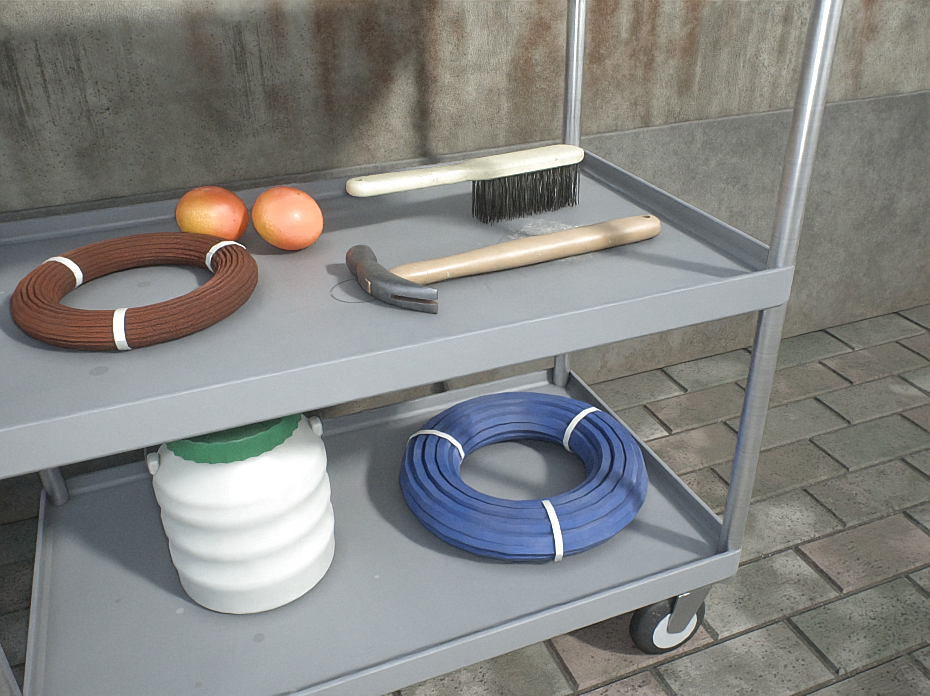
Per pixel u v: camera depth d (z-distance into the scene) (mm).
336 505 1048
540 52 1240
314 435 900
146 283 813
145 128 1086
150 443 603
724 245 860
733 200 1491
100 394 635
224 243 814
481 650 844
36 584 910
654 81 1334
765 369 815
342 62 1141
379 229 927
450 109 1229
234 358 680
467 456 1132
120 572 953
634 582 893
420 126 1223
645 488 1015
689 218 911
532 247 816
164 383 648
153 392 636
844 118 1500
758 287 757
